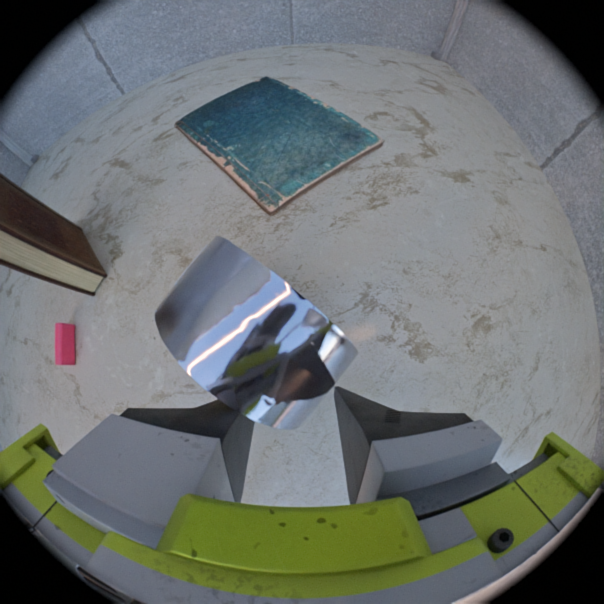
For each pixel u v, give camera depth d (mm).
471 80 264
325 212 192
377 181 199
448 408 153
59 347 147
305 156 197
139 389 161
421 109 231
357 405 79
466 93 256
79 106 244
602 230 128
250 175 194
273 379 75
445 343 165
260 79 239
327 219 190
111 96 273
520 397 149
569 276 174
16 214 79
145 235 193
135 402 159
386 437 53
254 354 73
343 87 241
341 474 145
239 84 249
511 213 193
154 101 257
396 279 178
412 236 186
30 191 243
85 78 190
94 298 180
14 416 142
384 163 204
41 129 220
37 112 171
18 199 87
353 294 176
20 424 141
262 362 73
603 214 118
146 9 118
